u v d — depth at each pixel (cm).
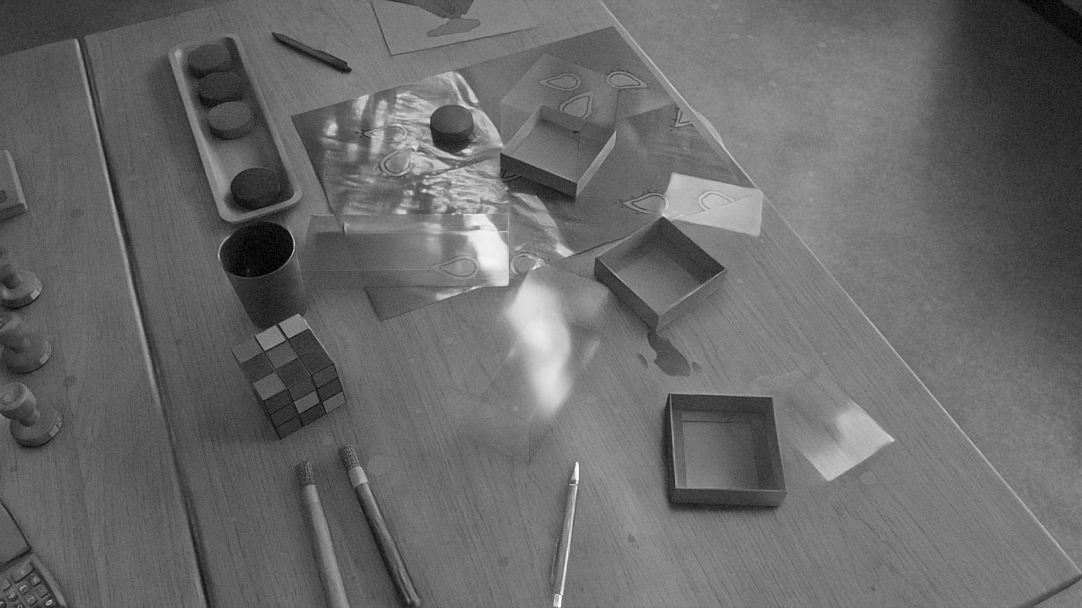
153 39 120.6
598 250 98.2
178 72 113.9
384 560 75.4
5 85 114.5
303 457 82.5
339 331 91.3
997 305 169.5
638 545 77.6
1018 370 160.5
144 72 116.3
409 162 106.3
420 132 109.5
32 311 92.5
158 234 99.1
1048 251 177.9
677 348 90.3
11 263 89.4
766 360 89.5
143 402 85.9
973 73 212.0
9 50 214.4
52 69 116.5
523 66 117.6
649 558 76.9
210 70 113.9
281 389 78.6
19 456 82.3
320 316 92.4
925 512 79.6
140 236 98.9
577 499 79.5
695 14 225.5
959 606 74.5
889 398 86.9
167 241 98.5
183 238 98.8
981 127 200.3
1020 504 80.2
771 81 209.5
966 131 199.4
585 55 119.1
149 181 104.2
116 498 79.9
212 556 76.7
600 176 105.1
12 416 79.2
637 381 87.8
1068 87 209.1
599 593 75.0
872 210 184.4
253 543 77.4
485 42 120.8
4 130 109.3
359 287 94.8
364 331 91.3
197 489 80.4
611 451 83.1
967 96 206.8
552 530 78.3
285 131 109.6
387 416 85.2
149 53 118.7
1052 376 159.7
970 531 78.6
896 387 87.7
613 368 88.8
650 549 77.3
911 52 216.7
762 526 78.7
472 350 89.9
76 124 110.1
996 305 169.5
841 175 190.6
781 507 79.8
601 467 82.1
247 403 86.0
